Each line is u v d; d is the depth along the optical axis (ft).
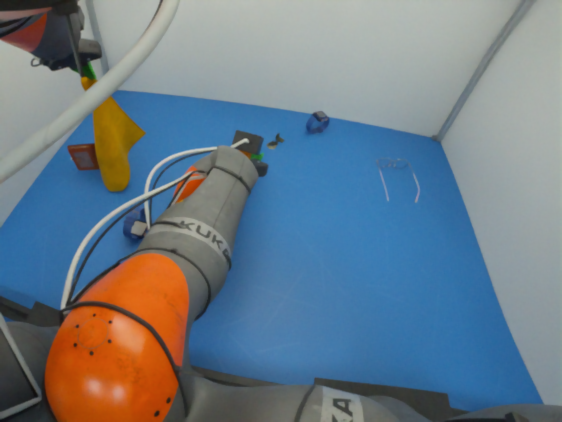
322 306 2.105
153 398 0.648
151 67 3.715
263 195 2.829
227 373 1.791
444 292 2.116
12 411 0.804
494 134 2.402
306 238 2.513
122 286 0.831
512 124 2.184
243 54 3.323
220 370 1.804
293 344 1.920
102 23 3.328
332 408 0.624
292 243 2.481
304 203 2.767
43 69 2.726
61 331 0.698
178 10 3.054
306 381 1.742
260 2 2.813
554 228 1.698
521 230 1.947
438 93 3.024
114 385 0.600
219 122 3.577
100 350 0.637
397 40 2.732
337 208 2.727
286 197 2.815
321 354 1.863
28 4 0.218
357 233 2.539
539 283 1.730
